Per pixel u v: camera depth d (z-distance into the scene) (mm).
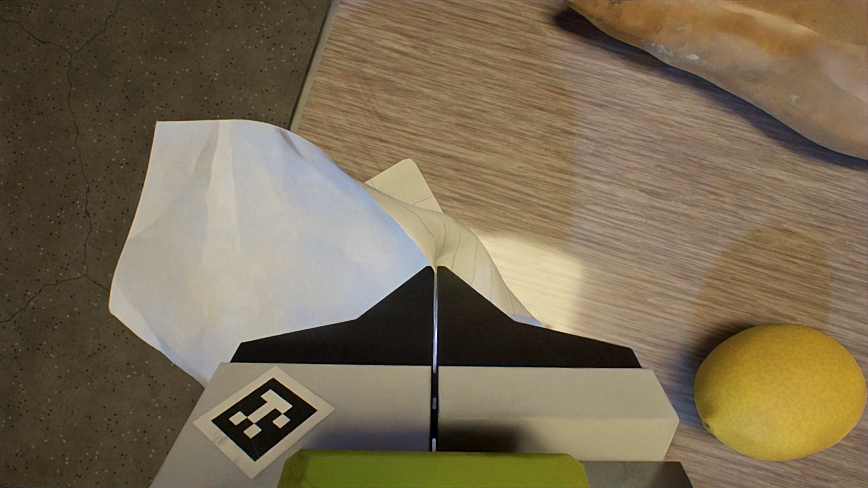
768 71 203
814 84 199
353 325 98
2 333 1058
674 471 74
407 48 245
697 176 237
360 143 241
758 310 230
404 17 247
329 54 246
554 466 51
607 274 233
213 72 1106
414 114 242
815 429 173
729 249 233
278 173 192
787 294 230
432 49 245
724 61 210
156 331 218
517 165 239
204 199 219
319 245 193
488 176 238
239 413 71
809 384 175
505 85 243
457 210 237
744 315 230
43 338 1055
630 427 72
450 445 74
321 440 67
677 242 234
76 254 1072
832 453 223
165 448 1028
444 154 240
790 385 176
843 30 187
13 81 1114
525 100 242
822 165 236
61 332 1056
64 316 1059
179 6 1123
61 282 1067
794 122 215
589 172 238
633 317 231
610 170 238
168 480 62
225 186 213
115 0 1128
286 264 202
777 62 198
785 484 222
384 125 242
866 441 223
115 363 1047
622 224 235
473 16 246
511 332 95
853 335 228
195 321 210
